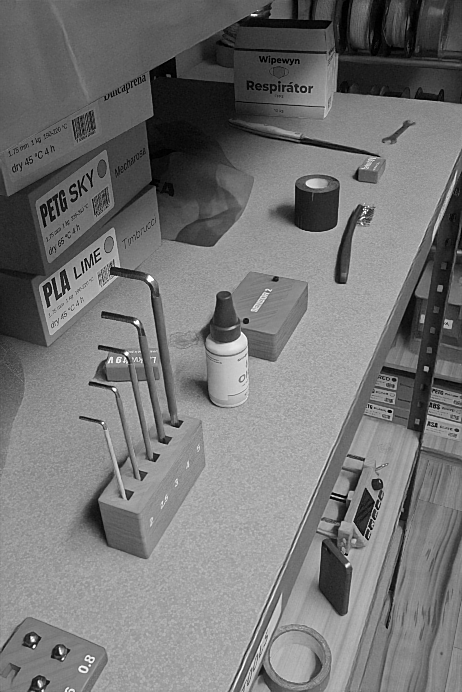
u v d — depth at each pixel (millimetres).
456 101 2125
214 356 519
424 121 1062
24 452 518
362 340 616
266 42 1045
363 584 1246
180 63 1416
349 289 684
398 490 1419
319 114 1083
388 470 1464
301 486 481
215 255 749
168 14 161
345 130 1043
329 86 1077
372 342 613
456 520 2265
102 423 390
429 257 2457
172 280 710
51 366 601
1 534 457
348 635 1169
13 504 478
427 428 2474
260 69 1068
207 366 535
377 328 629
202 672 377
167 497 444
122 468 440
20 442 527
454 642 1929
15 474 500
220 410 548
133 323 401
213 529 454
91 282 662
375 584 1245
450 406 2396
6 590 423
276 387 568
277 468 496
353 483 1439
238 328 513
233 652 386
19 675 368
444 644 1925
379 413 2538
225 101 1175
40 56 124
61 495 483
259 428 530
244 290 634
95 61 139
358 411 574
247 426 532
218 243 770
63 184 583
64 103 133
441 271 1312
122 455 512
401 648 1920
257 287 638
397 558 1697
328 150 981
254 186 890
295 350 607
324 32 1016
